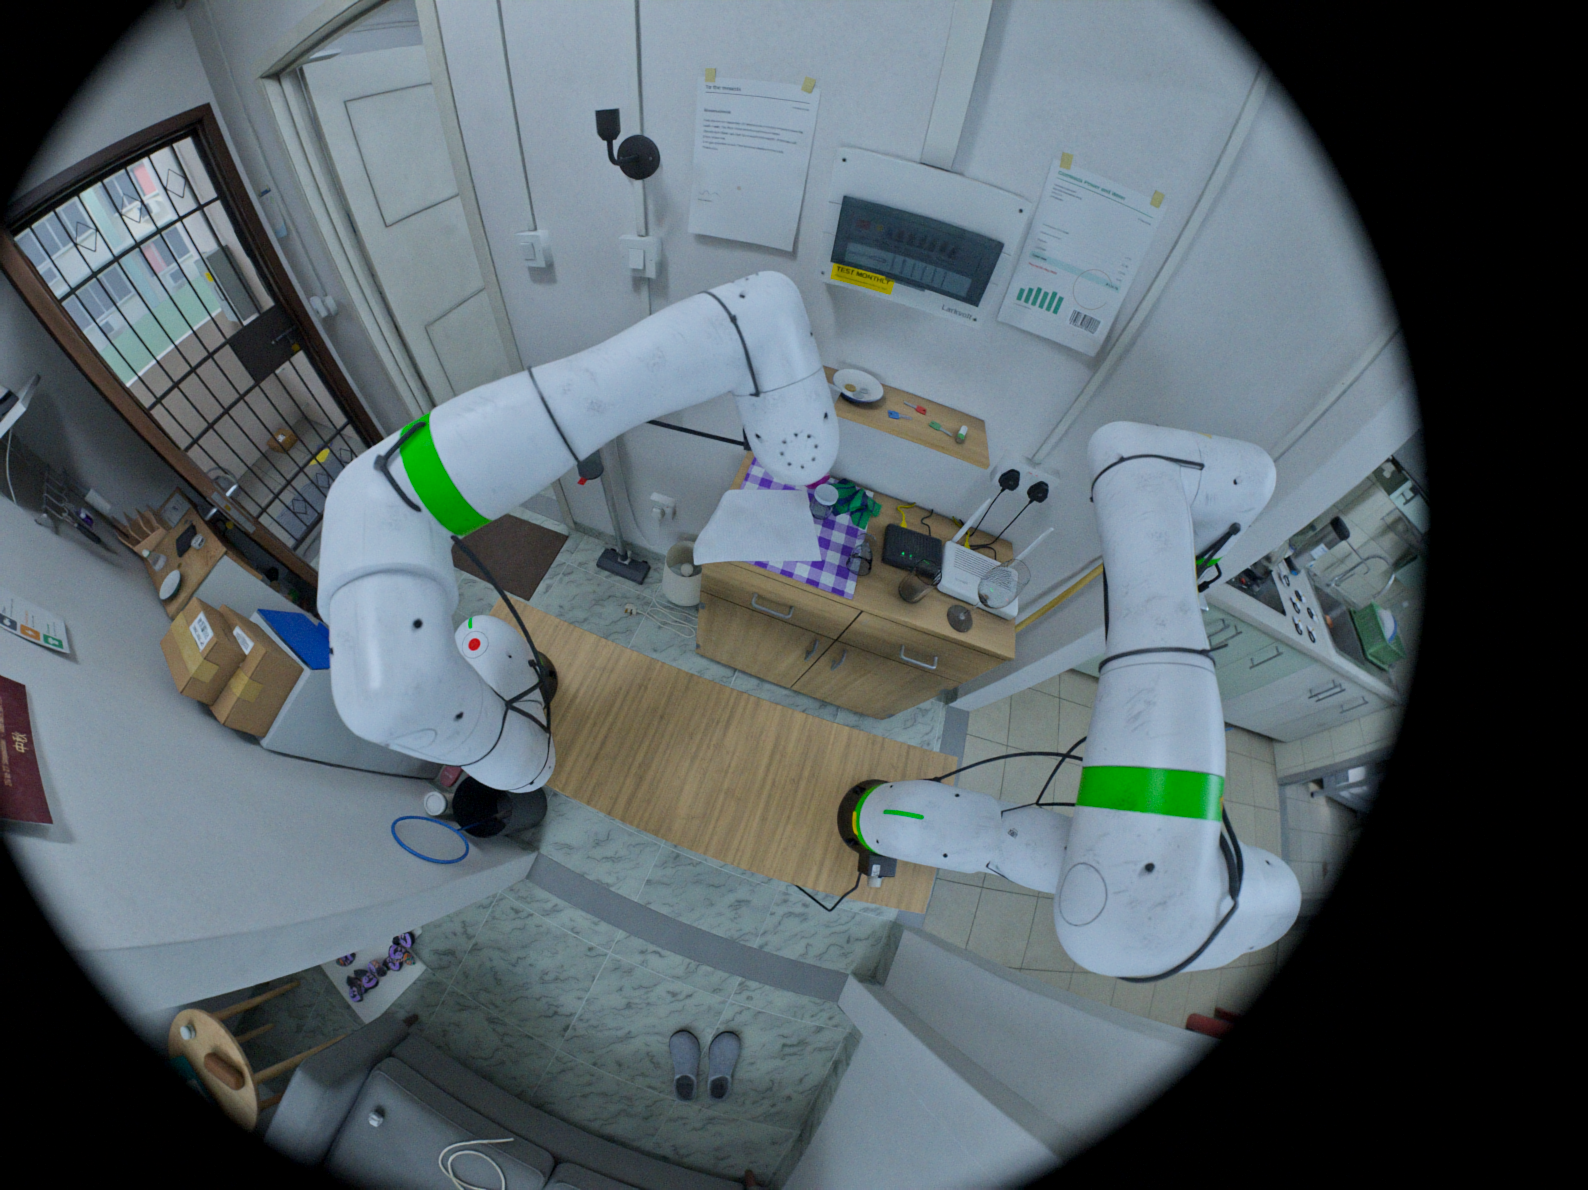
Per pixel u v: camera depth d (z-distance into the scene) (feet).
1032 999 1.362
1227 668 3.100
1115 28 0.594
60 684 0.789
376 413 6.596
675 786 2.394
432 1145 1.118
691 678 2.813
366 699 0.722
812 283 2.393
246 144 2.522
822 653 3.795
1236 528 0.780
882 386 2.704
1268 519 1.250
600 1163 1.411
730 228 2.275
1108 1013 0.903
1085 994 2.275
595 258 2.832
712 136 1.866
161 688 1.606
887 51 1.189
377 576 0.903
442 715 0.862
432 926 3.326
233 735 1.950
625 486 5.060
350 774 2.922
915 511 3.381
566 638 2.976
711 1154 1.779
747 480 3.555
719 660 5.139
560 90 1.839
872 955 3.204
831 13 1.130
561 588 6.059
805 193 1.961
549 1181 1.101
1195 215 0.938
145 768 0.984
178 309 3.122
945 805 1.595
